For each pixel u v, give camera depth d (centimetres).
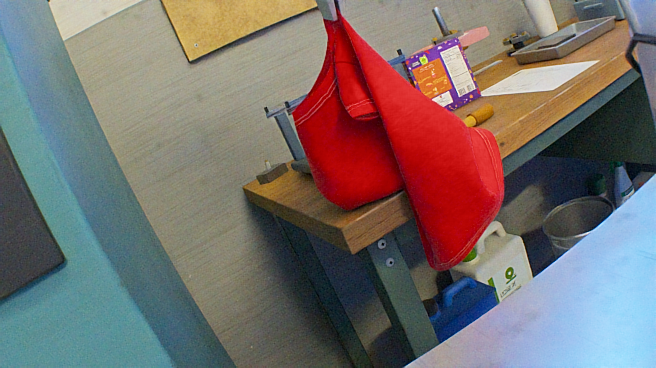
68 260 34.9
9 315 33.2
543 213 155.0
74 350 35.4
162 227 113.5
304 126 63.6
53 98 46.2
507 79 99.6
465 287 110.3
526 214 152.1
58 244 34.5
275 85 119.7
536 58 103.3
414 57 90.9
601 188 133.7
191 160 114.5
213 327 119.9
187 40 109.3
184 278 116.3
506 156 69.6
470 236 63.2
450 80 93.2
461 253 63.8
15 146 32.6
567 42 95.7
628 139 104.2
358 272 132.3
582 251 41.9
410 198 62.1
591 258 40.1
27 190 32.4
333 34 62.8
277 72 119.6
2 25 31.6
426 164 59.6
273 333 125.6
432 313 103.4
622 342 28.9
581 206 129.1
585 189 162.4
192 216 115.8
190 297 104.4
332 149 63.4
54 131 38.6
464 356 37.2
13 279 32.2
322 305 119.4
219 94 115.2
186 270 116.3
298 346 128.4
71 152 43.3
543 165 153.1
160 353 38.1
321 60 123.2
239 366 123.1
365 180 63.2
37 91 37.9
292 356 128.0
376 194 63.3
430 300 105.8
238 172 118.7
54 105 45.0
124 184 90.2
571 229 131.9
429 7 132.7
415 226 68.4
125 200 76.0
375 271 67.6
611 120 107.0
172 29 109.6
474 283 108.2
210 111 114.9
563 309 36.1
